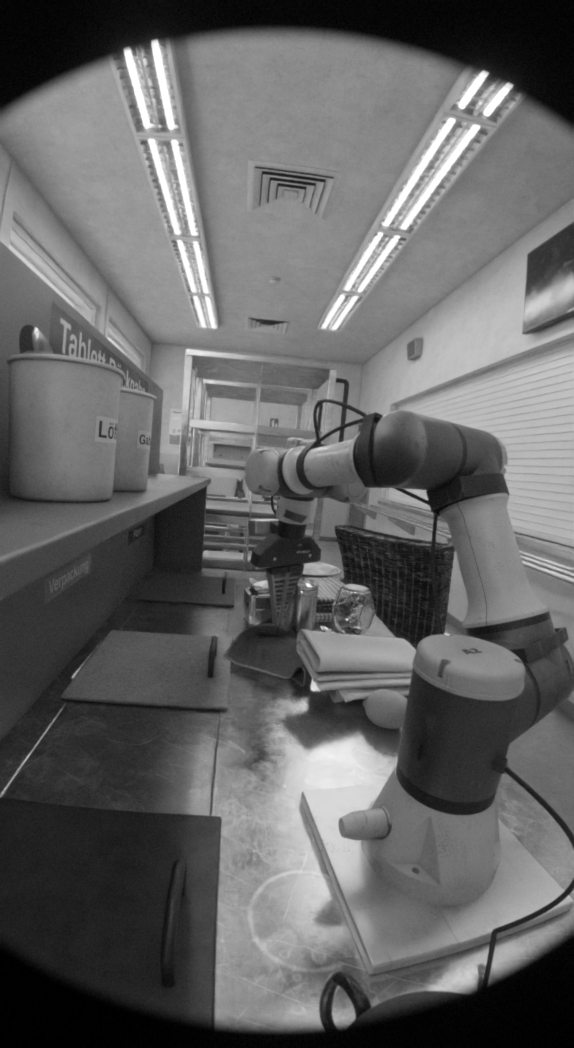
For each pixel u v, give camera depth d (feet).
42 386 1.250
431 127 6.417
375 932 0.973
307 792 1.496
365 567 5.596
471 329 12.163
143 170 8.514
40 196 9.397
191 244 11.850
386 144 7.211
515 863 1.192
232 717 2.004
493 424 11.378
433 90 5.652
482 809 1.093
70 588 2.340
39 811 1.280
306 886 1.150
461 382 13.312
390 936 0.961
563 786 5.492
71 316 2.020
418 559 4.975
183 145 7.370
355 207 9.457
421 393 16.054
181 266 13.369
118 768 1.575
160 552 4.675
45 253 10.579
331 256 12.040
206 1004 0.766
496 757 1.063
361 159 7.740
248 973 0.878
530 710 1.153
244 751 1.763
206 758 1.695
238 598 3.822
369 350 21.291
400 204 8.909
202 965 0.870
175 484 2.854
